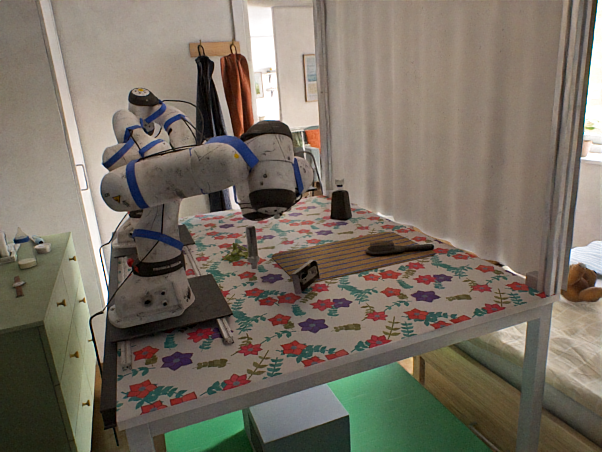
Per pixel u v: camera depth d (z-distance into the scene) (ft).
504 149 4.224
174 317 3.716
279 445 4.310
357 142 6.855
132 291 3.669
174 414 2.796
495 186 4.376
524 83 3.865
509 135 4.142
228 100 9.670
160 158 3.401
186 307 3.863
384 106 5.977
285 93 22.592
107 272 9.855
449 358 5.881
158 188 3.360
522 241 4.138
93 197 9.375
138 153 5.406
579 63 3.278
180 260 3.817
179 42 9.263
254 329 3.602
